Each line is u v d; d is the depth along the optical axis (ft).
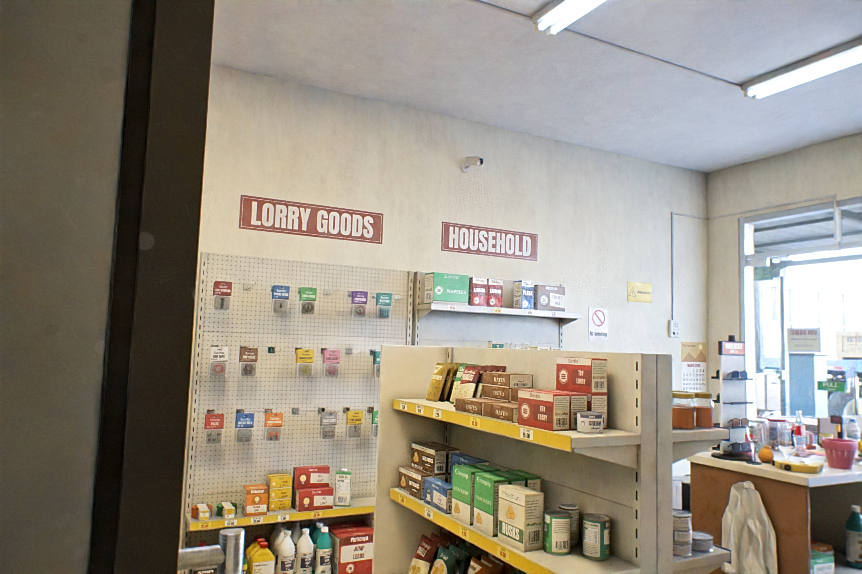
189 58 1.799
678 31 10.388
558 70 11.980
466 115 14.461
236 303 11.899
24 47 1.614
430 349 8.886
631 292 16.775
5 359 1.552
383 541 8.376
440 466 8.028
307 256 12.772
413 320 13.679
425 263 14.002
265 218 12.418
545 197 15.672
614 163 16.816
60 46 1.652
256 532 11.792
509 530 6.180
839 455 9.535
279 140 12.664
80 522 1.602
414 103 13.839
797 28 10.176
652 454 5.802
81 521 1.603
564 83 12.556
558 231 15.791
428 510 7.474
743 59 11.301
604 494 6.144
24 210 1.590
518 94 13.172
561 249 15.797
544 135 15.650
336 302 12.809
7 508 1.534
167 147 1.756
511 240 15.097
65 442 1.598
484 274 14.697
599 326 16.186
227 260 11.875
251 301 12.029
